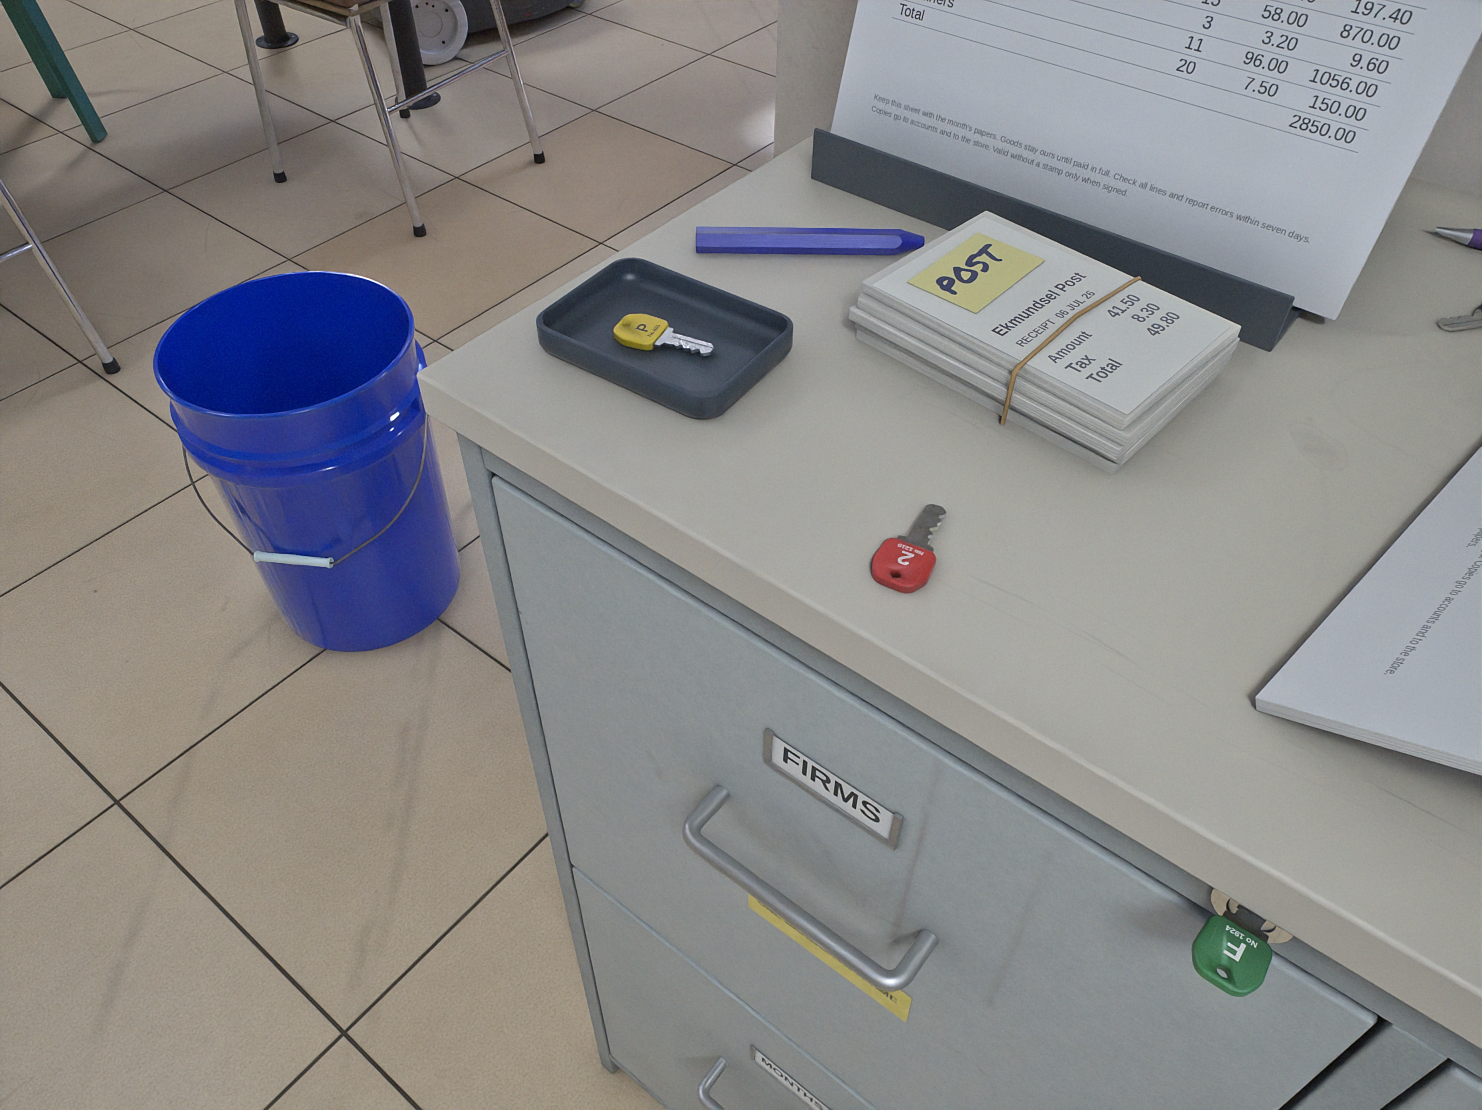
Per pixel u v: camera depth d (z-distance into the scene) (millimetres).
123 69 2926
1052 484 454
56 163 2559
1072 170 571
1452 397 497
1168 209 550
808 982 658
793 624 423
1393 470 462
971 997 534
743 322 524
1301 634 399
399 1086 1157
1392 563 414
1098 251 545
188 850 1343
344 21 2086
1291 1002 382
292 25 3145
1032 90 569
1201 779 356
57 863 1329
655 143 2656
